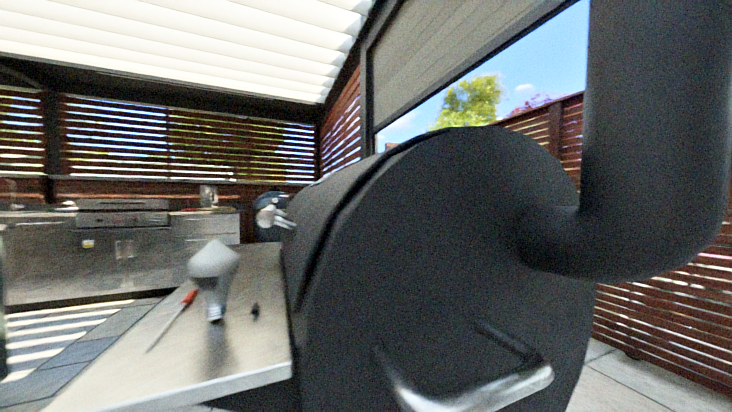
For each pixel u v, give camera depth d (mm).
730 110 165
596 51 210
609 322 1444
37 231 2003
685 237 172
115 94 2732
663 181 174
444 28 972
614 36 195
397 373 176
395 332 217
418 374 229
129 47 1834
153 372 209
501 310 270
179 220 2374
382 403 215
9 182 2385
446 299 239
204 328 281
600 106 205
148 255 2293
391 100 1422
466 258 246
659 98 174
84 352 1505
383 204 207
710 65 162
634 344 1346
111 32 1648
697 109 165
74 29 1718
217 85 2411
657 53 175
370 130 1684
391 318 215
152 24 1572
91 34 1751
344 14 1661
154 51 1892
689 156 167
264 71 2197
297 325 263
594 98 212
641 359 1425
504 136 259
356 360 204
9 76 2420
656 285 1265
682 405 1131
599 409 1108
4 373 1149
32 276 2003
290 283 269
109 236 2179
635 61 184
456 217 239
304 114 3519
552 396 316
